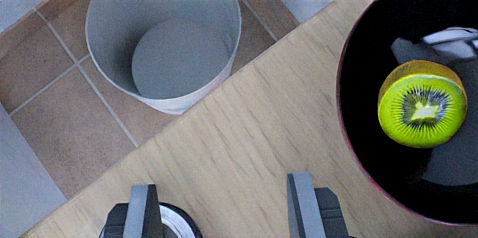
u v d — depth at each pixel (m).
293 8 1.110
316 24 0.432
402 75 0.363
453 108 0.368
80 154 1.188
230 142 0.421
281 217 0.412
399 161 0.395
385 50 0.402
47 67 1.216
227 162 0.419
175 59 1.208
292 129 0.421
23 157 1.087
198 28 1.217
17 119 1.201
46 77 1.213
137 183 0.418
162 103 0.975
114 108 1.200
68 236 0.413
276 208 0.413
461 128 0.404
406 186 0.384
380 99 0.372
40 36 1.226
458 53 0.406
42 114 1.201
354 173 0.416
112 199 0.416
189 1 1.137
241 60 1.210
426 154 0.400
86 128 1.195
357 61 0.388
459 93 0.361
